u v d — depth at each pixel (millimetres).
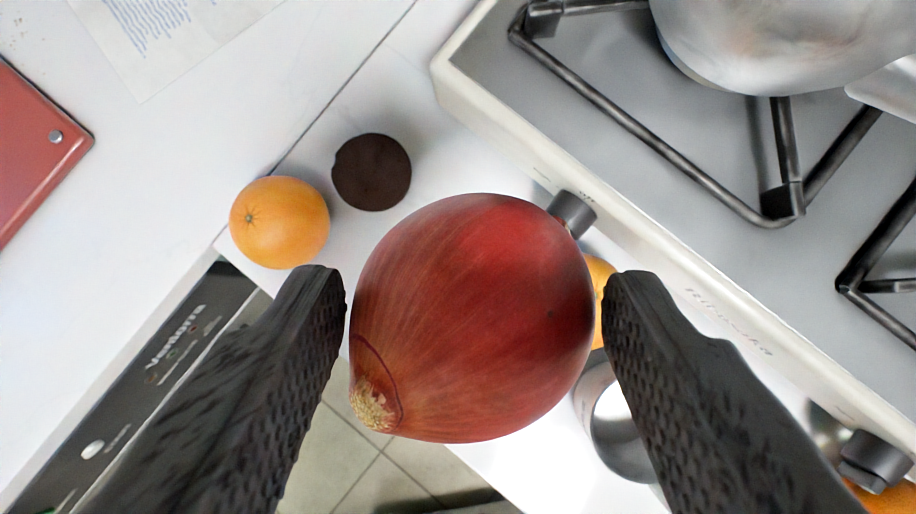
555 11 312
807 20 222
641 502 404
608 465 334
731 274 329
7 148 429
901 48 229
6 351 433
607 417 407
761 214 331
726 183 333
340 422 1319
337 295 129
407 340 113
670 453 89
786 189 302
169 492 64
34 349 433
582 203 355
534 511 407
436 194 429
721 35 249
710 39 256
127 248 436
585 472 408
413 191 429
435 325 112
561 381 123
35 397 430
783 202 306
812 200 321
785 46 235
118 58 448
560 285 120
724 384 85
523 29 339
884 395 320
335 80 439
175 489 65
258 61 443
